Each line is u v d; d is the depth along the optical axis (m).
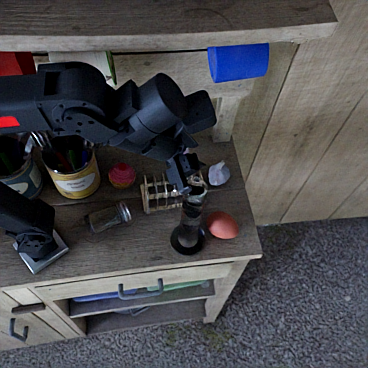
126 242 0.851
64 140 0.857
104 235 0.857
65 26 0.450
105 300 1.174
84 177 0.830
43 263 0.799
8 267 0.810
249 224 0.892
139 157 0.973
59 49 0.457
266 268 1.718
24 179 0.819
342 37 0.889
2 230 0.851
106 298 1.166
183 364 1.501
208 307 1.395
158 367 1.491
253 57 0.630
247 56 0.628
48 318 1.120
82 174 0.817
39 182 0.879
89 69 0.446
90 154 0.826
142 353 1.512
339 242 1.807
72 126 0.440
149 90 0.443
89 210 0.887
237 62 0.631
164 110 0.442
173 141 0.547
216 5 0.488
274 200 1.578
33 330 1.213
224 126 0.955
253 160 1.287
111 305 1.168
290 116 1.104
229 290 1.165
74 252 0.833
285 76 0.972
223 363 1.512
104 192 0.913
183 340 1.544
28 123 0.448
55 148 0.842
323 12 0.490
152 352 1.516
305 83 0.996
